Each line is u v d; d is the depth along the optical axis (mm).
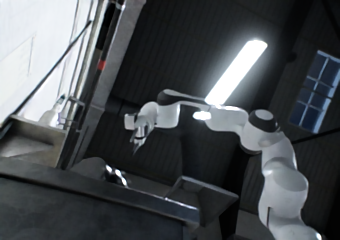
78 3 1558
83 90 3834
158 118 1107
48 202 490
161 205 582
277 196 782
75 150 3144
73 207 503
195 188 4902
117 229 509
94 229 491
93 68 4100
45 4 1036
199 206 5038
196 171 4890
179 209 597
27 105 1206
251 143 1081
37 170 515
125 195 558
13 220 449
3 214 450
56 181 514
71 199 512
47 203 488
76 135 2399
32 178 500
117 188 562
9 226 441
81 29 1922
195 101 1078
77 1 1518
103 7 2323
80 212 502
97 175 660
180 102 1074
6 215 450
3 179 488
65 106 2538
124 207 549
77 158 3235
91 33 2404
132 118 1060
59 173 529
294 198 762
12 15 806
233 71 3188
